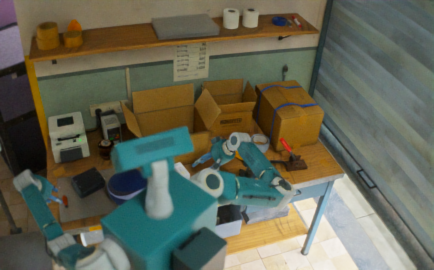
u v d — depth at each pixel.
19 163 2.896
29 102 2.714
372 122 2.096
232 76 2.421
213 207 1.161
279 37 2.343
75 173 2.015
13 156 2.677
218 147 1.720
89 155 2.112
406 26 1.704
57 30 1.761
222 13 2.138
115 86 2.205
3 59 2.421
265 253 2.646
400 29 1.757
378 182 2.101
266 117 2.286
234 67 2.385
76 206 1.843
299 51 2.463
